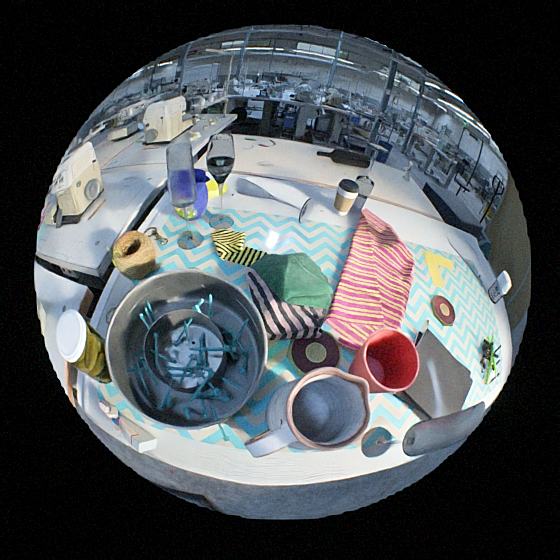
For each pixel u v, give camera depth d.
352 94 7.483
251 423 0.290
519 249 1.321
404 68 5.215
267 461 0.251
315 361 0.367
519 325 0.924
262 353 0.297
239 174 0.741
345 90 7.372
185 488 0.534
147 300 0.347
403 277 0.537
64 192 0.400
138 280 0.416
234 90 2.448
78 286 0.387
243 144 1.020
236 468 0.234
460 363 0.381
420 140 3.928
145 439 0.205
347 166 1.023
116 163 0.817
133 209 0.592
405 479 0.615
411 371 0.293
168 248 0.485
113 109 2.292
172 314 0.335
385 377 0.353
